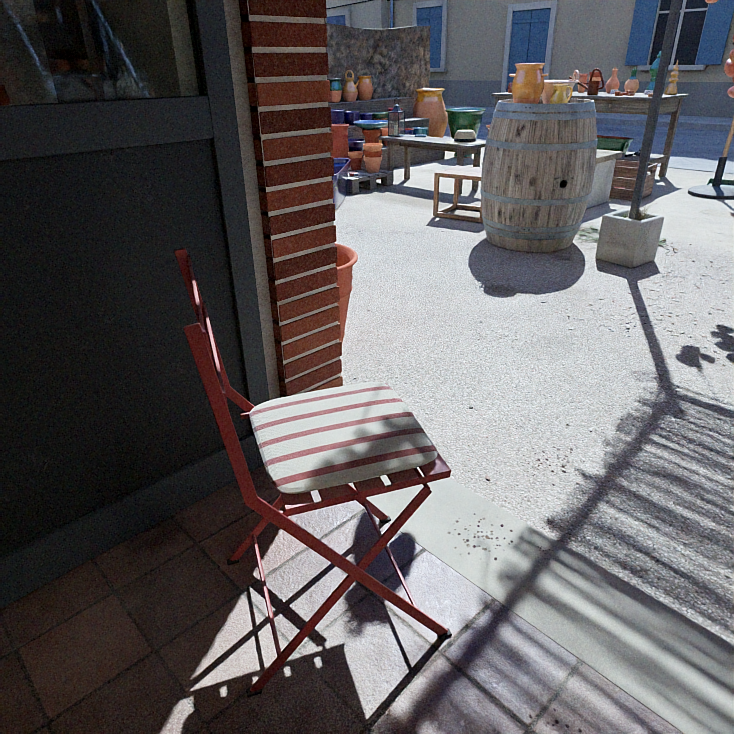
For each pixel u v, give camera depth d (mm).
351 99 6946
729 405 2078
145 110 1195
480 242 4008
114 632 1280
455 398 2154
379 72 7440
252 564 1447
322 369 1856
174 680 1177
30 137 1066
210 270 1444
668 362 2379
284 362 1737
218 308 1498
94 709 1126
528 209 3589
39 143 1080
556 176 3467
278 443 1089
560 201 3543
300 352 1764
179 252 1079
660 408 2069
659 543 1493
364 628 1277
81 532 1411
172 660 1217
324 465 1027
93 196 1191
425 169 6791
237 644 1248
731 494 1655
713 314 2814
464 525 1554
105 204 1213
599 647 1224
